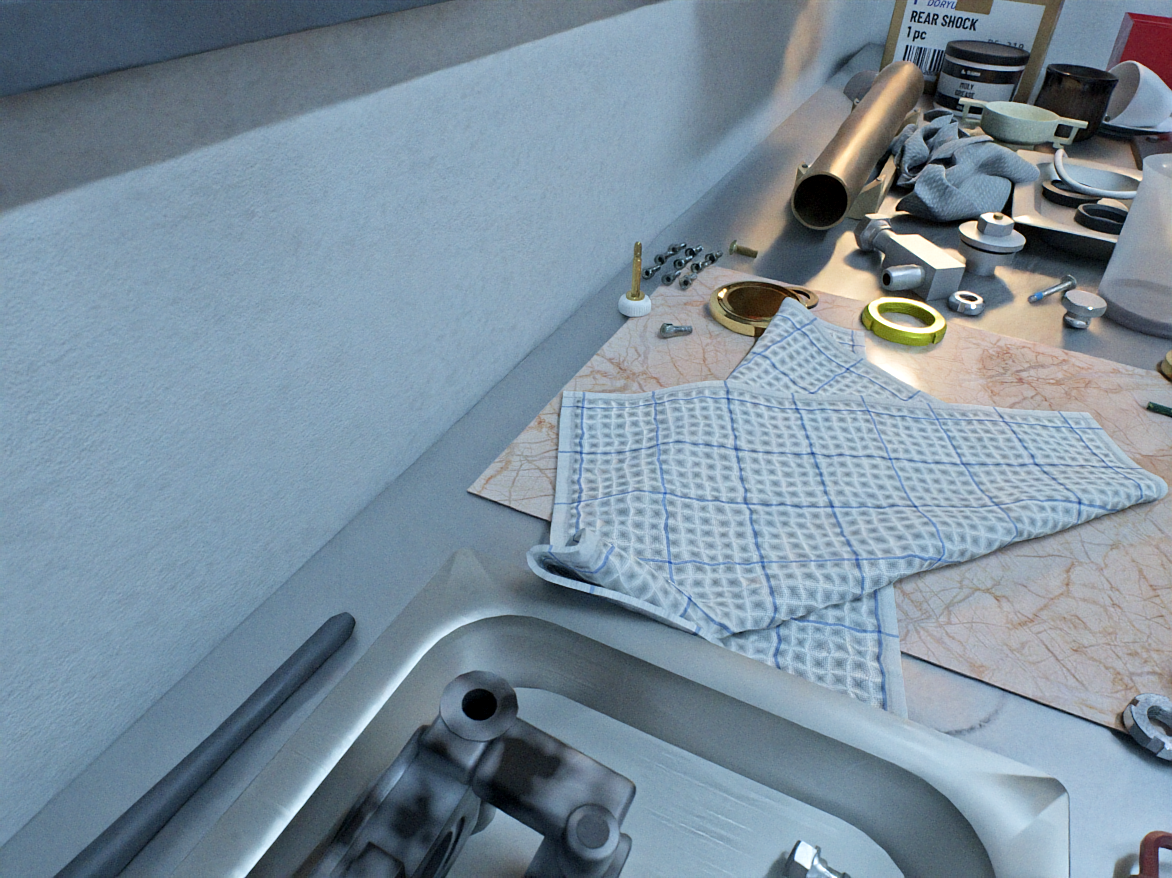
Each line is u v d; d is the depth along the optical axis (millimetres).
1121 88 1078
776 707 276
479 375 476
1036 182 807
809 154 906
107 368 246
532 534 382
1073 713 310
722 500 393
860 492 403
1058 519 385
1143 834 272
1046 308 609
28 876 245
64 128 212
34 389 226
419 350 408
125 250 240
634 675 294
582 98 492
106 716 287
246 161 272
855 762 267
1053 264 681
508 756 217
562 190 505
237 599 335
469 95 382
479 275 441
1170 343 573
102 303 238
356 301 350
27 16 176
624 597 301
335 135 308
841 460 424
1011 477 420
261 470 326
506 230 454
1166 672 328
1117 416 487
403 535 378
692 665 288
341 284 337
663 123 637
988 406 481
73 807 264
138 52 203
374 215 344
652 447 424
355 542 373
